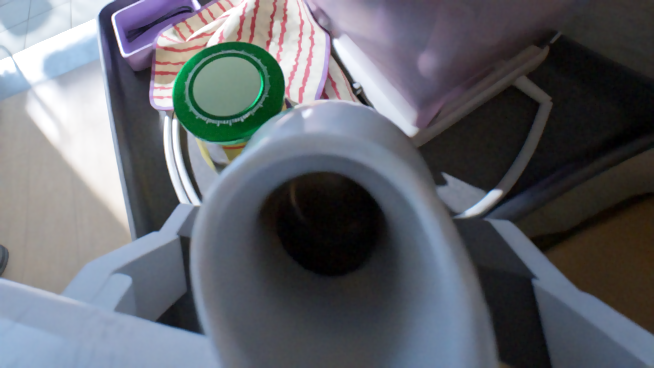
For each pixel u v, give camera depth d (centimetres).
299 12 29.4
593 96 21.9
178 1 40.0
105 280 6.2
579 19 22.6
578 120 21.1
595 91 21.9
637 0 19.5
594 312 5.2
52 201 103.3
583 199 28.2
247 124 17.1
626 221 21.1
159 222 22.8
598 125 20.7
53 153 117.6
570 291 5.4
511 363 5.8
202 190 24.0
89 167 110.9
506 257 6.0
